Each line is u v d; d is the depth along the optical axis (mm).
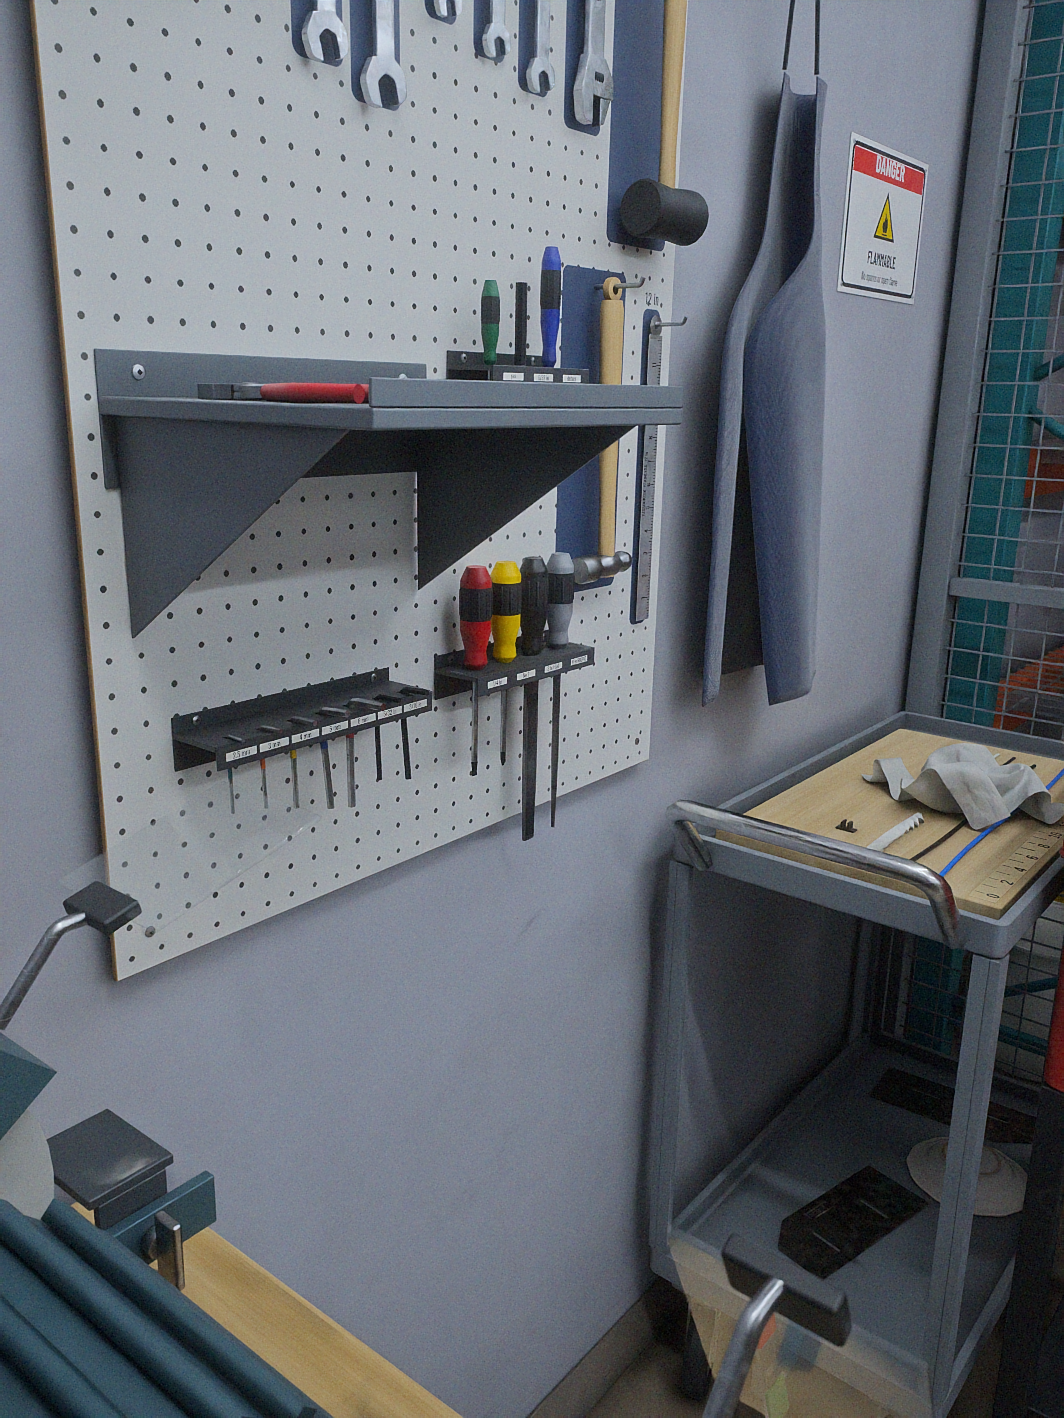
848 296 1629
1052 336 2394
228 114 796
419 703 975
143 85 745
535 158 1045
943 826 1511
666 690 1435
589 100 1063
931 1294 1342
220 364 823
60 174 713
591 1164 1505
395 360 957
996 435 2067
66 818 817
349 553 955
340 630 963
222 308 819
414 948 1143
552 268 1039
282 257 851
